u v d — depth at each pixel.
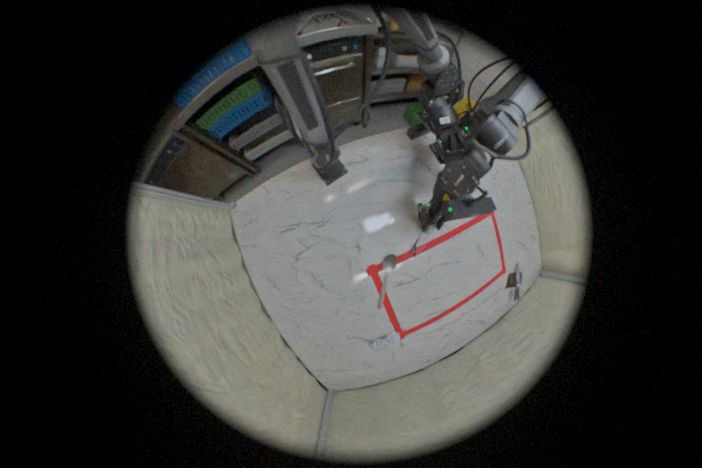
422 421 0.165
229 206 0.352
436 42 0.060
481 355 0.283
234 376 0.142
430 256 0.368
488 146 0.127
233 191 1.130
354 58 0.427
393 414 0.218
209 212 0.276
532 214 0.368
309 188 0.368
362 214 0.368
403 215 0.368
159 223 0.121
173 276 0.132
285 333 0.368
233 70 0.220
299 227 0.368
